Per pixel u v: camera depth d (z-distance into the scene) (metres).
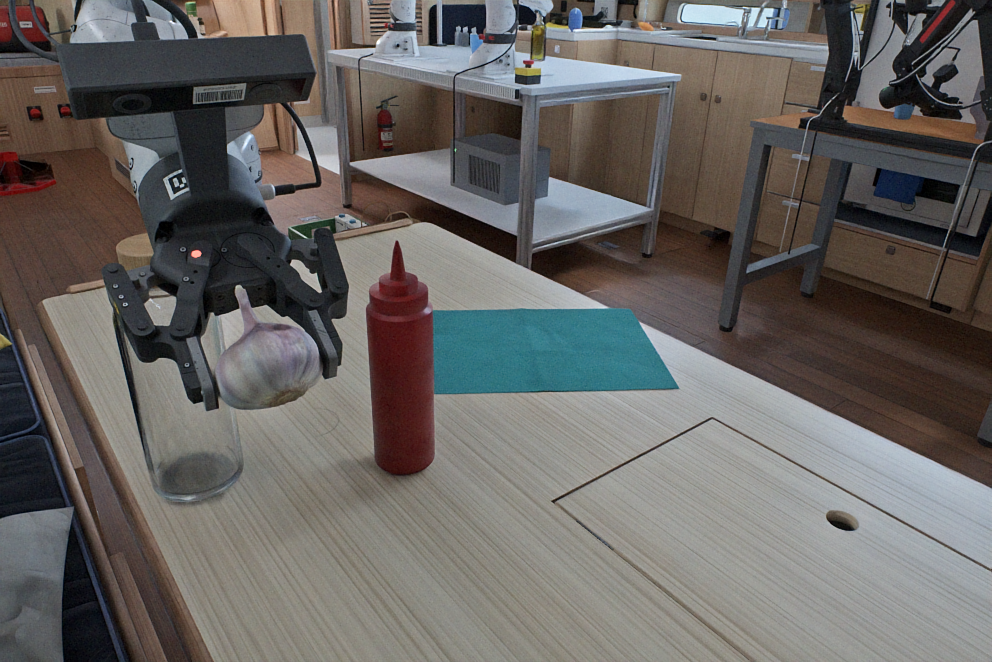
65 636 0.821
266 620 0.482
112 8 0.528
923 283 2.670
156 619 1.378
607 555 0.544
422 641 0.470
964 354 2.458
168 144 0.438
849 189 2.845
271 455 0.647
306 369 0.382
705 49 3.202
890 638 0.481
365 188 4.191
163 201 0.426
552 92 2.504
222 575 0.517
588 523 0.576
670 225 3.687
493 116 4.180
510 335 0.874
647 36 3.431
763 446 0.681
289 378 0.373
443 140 4.451
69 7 4.490
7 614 0.738
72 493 1.167
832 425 0.712
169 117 0.425
